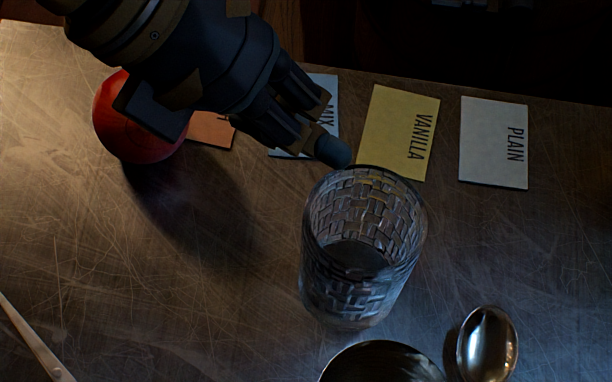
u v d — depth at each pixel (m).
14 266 0.785
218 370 0.759
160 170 0.837
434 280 0.811
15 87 0.863
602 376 0.784
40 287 0.779
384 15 1.263
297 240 0.817
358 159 0.856
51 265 0.788
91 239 0.802
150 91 0.499
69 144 0.841
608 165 0.878
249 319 0.781
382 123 0.876
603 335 0.801
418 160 0.861
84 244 0.799
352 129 0.873
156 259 0.798
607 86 1.488
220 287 0.792
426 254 0.821
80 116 0.855
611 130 0.896
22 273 0.783
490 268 0.821
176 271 0.795
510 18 1.084
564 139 0.887
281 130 0.524
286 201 0.833
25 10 2.045
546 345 0.793
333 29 1.494
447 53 1.234
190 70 0.485
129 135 0.781
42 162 0.831
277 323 0.782
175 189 0.830
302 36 1.482
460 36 1.153
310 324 0.784
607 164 0.879
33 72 0.872
